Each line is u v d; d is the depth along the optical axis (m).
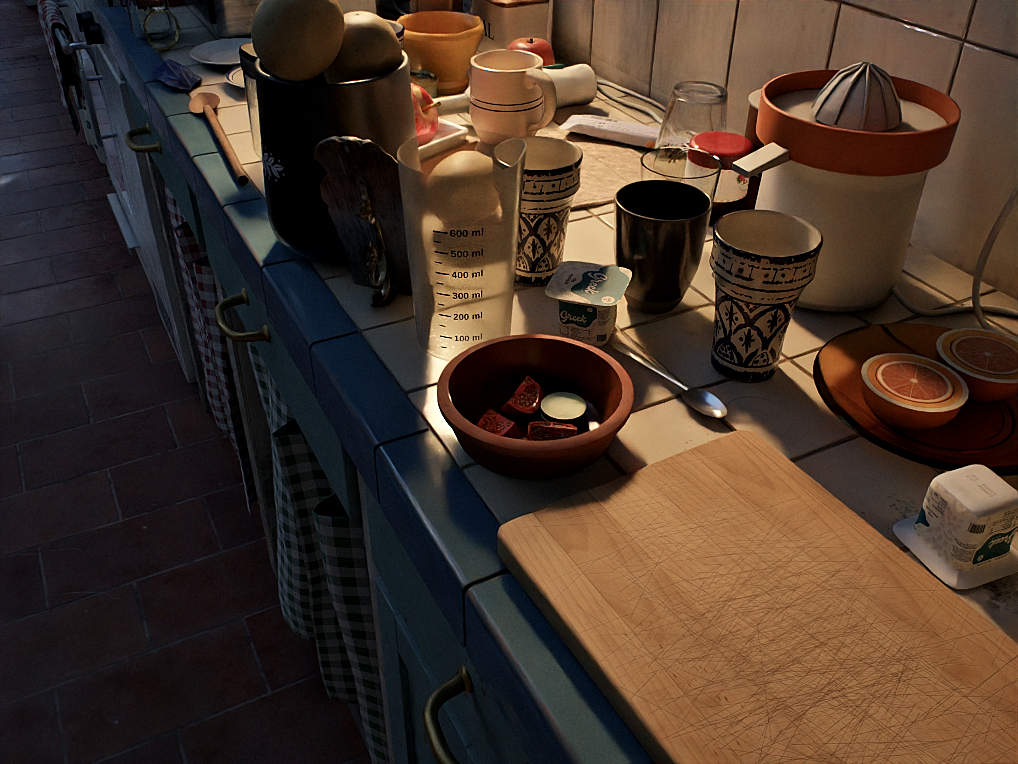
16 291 2.570
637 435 0.689
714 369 0.759
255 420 1.508
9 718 1.488
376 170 0.737
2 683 1.541
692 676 0.493
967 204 0.877
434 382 0.741
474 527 0.610
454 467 0.658
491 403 0.708
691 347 0.785
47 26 2.202
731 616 0.526
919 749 0.460
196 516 1.863
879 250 0.791
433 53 1.239
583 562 0.559
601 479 0.649
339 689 1.387
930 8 0.858
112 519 1.854
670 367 0.761
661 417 0.707
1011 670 0.498
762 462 0.634
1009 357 0.705
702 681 0.491
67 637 1.618
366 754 1.443
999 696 0.485
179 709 1.504
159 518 1.857
